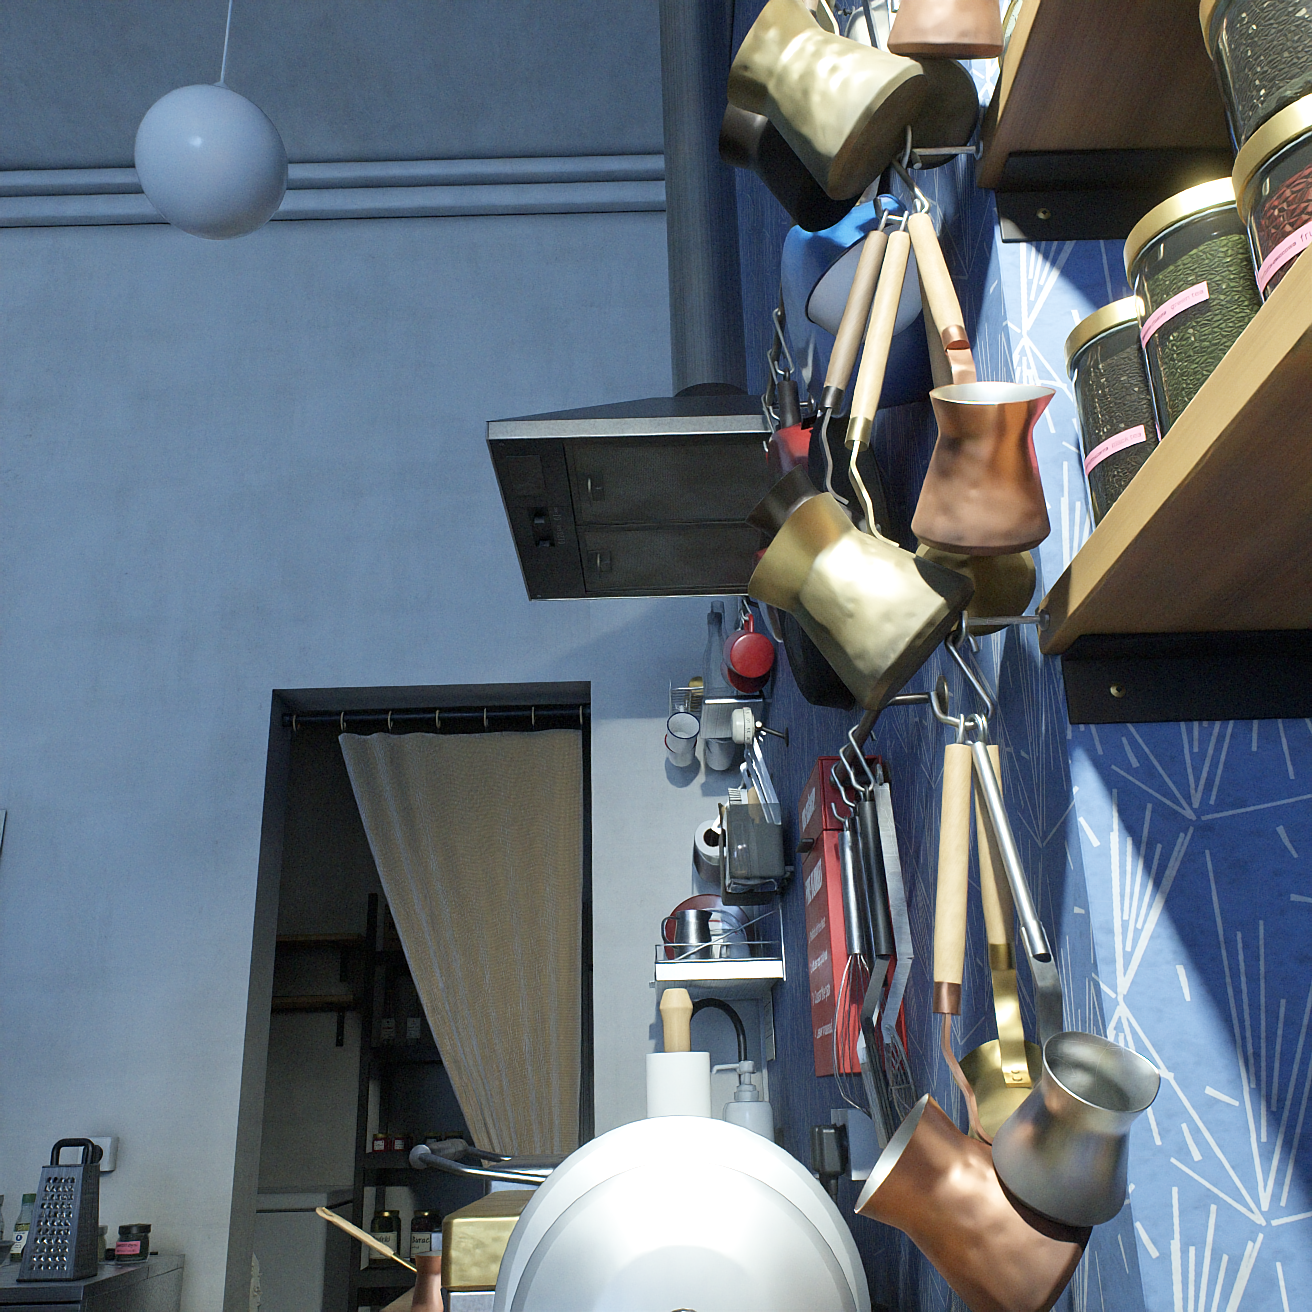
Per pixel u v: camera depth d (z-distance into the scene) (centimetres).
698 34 227.5
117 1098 276.3
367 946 525.6
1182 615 65.4
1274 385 44.3
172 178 207.2
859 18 110.9
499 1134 283.3
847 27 114.1
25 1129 274.3
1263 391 44.7
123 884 292.0
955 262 91.1
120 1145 273.1
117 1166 271.7
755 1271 65.2
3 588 317.0
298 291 346.1
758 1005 281.3
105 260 349.9
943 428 62.2
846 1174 129.0
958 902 62.3
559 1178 72.4
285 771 316.8
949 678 96.4
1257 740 69.3
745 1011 281.7
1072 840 68.8
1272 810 68.0
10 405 334.6
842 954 119.5
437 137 341.3
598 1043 279.6
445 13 302.8
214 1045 279.9
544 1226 70.9
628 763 300.9
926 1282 111.0
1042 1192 54.2
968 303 87.8
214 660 310.3
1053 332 78.1
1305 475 50.8
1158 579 60.7
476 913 301.2
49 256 350.4
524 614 313.9
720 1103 275.2
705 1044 279.4
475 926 300.9
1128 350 67.2
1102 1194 53.9
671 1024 100.6
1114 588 61.7
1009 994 64.9
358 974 565.7
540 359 338.4
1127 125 76.5
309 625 313.2
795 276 99.4
